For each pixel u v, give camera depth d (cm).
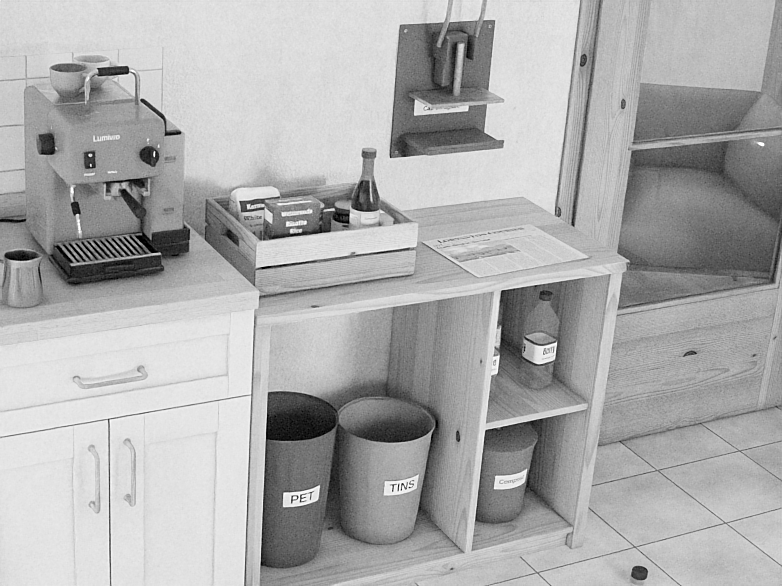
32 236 312.9
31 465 289.4
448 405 363.2
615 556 381.6
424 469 364.9
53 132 285.0
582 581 370.2
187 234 307.0
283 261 316.1
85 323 280.1
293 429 362.1
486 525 378.3
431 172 372.4
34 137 297.3
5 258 278.2
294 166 353.2
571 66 380.5
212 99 336.4
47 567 300.1
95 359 287.3
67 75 290.0
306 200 320.7
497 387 371.9
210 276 300.5
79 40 316.2
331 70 348.0
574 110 384.5
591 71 382.3
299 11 338.3
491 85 371.0
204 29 328.9
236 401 305.7
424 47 356.7
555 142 387.3
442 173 374.1
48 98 292.6
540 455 390.1
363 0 345.0
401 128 362.3
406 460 356.4
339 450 363.5
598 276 357.4
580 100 384.2
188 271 302.0
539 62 375.2
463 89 363.8
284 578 350.4
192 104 334.5
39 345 279.6
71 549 301.2
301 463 341.5
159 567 313.4
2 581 296.3
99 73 285.0
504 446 370.6
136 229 306.4
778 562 384.0
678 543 389.3
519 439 373.9
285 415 361.1
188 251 308.5
